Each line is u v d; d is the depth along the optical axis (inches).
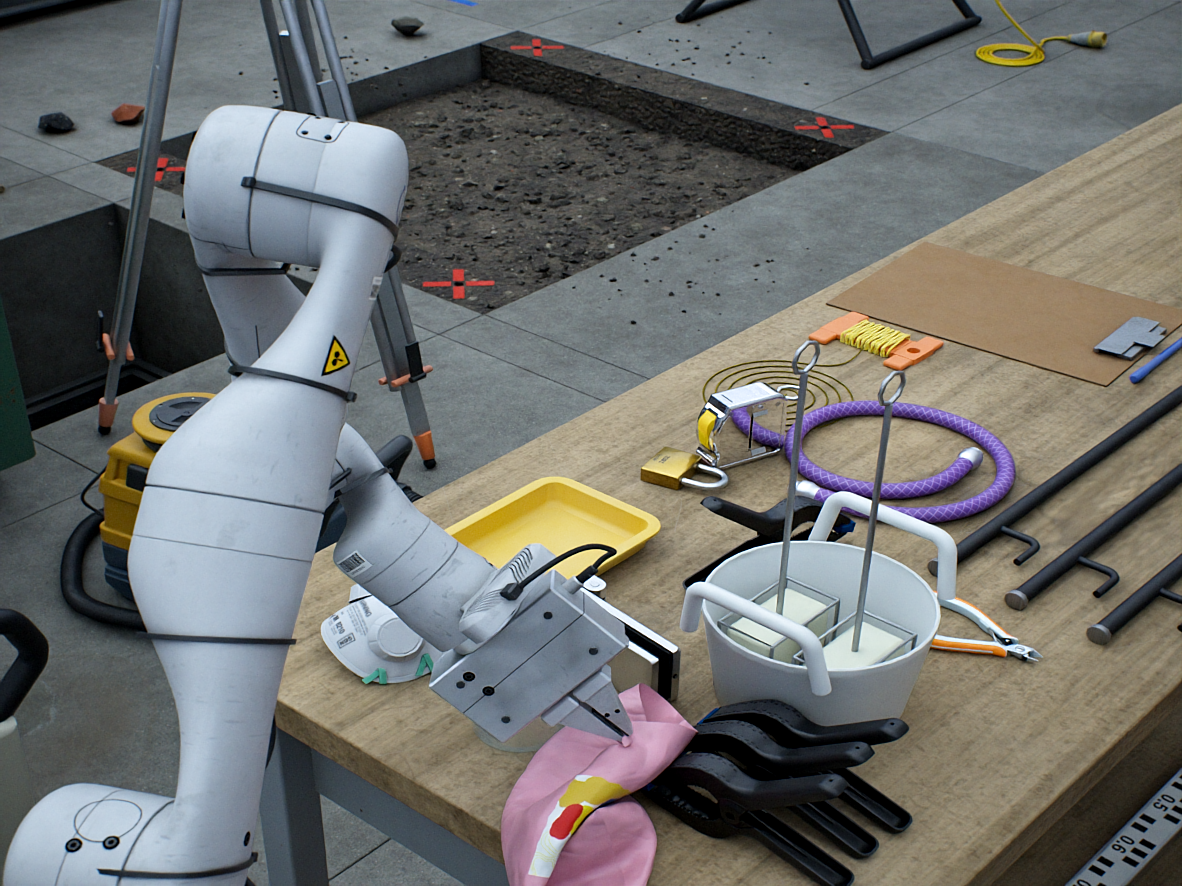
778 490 67.93
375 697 57.13
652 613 61.10
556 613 48.92
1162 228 89.12
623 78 201.50
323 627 58.74
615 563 63.14
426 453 128.10
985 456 70.22
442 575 48.28
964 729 56.08
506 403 137.41
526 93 209.20
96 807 36.40
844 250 162.08
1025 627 60.67
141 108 187.49
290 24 113.15
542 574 47.94
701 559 63.91
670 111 197.31
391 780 54.73
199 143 37.09
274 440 36.47
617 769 49.69
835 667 54.32
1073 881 82.26
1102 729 56.19
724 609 57.47
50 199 170.09
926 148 183.56
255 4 222.51
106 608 111.69
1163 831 85.21
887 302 81.60
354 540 48.10
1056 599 62.07
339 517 106.31
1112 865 83.21
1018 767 54.61
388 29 214.97
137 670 108.93
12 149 180.66
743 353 77.45
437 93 209.15
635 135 198.94
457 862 60.66
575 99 205.75
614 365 142.96
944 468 69.42
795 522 62.36
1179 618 61.23
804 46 211.00
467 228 176.65
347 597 61.75
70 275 169.69
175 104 192.31
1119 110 193.14
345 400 38.12
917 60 206.92
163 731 104.11
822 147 186.22
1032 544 64.20
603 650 49.26
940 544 55.09
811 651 50.75
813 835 51.97
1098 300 81.93
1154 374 76.12
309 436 36.93
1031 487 68.30
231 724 36.06
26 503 124.77
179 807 35.56
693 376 75.62
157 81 116.85
